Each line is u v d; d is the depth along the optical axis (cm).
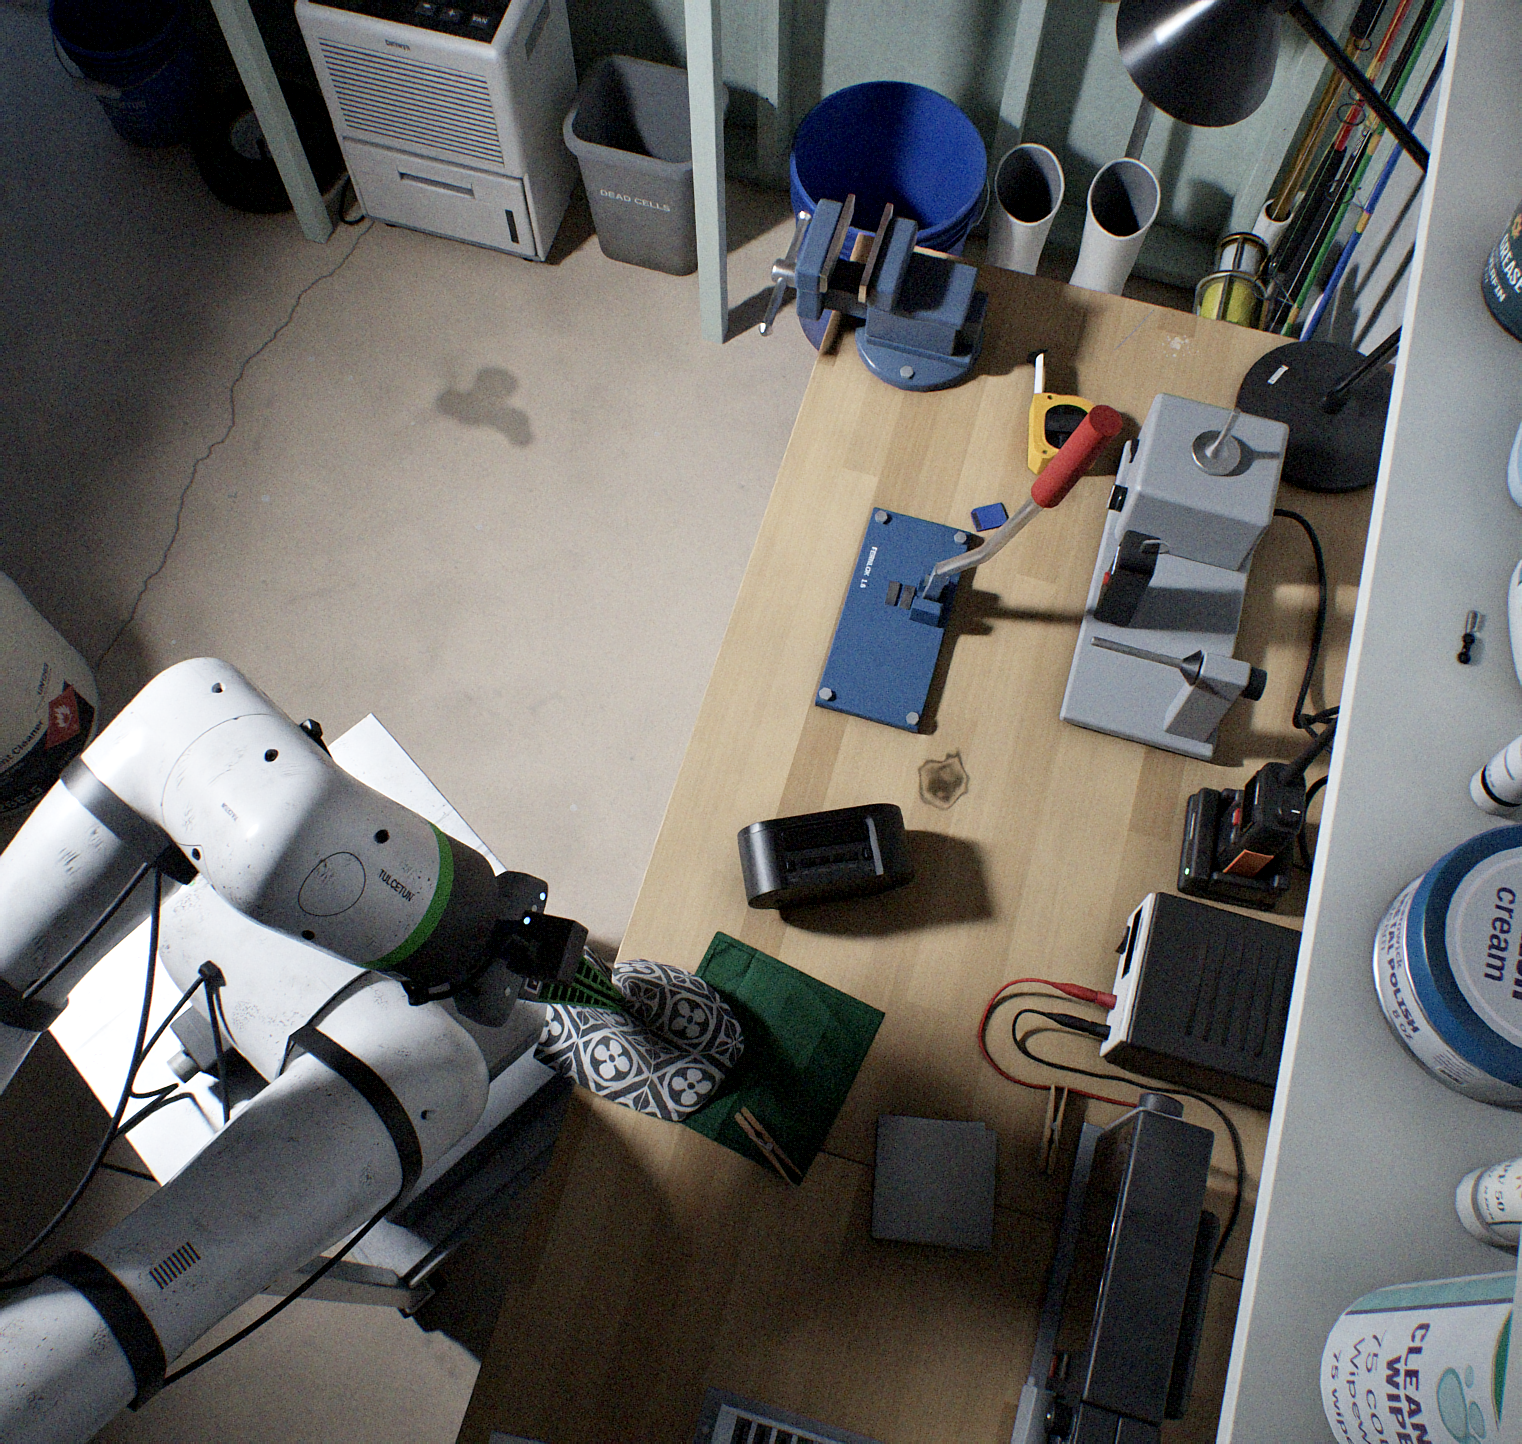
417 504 251.1
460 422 256.9
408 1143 111.8
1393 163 145.8
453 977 100.6
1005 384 153.5
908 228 146.1
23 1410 90.6
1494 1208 72.2
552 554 247.7
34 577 246.0
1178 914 124.1
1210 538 139.3
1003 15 237.5
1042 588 145.1
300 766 90.7
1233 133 245.0
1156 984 122.0
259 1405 200.7
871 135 246.0
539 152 247.6
